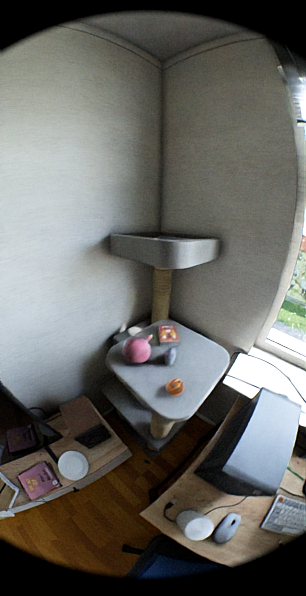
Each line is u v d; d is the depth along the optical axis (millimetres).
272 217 386
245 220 462
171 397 304
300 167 274
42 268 446
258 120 242
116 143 426
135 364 392
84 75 171
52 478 289
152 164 576
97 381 827
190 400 294
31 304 452
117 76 231
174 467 647
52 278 483
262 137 273
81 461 411
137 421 614
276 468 123
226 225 523
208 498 186
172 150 539
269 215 391
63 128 280
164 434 495
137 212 634
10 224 322
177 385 296
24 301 430
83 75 169
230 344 666
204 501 179
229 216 501
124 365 387
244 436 217
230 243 538
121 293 739
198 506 166
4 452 247
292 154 236
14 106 129
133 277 758
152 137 504
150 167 577
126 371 370
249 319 566
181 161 537
